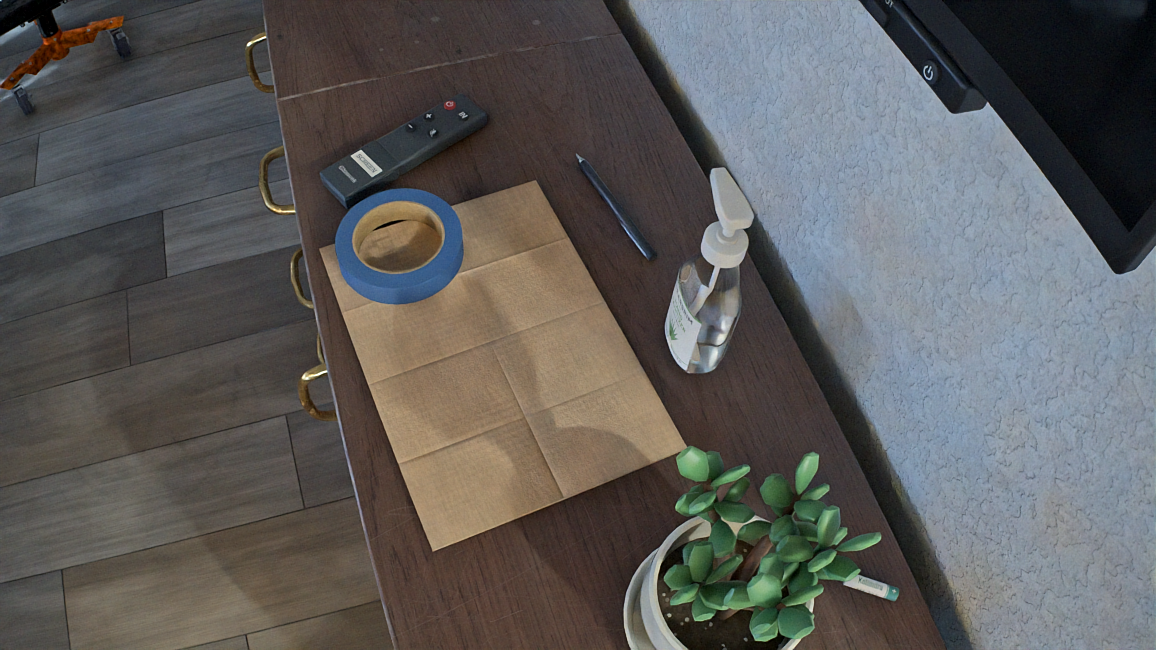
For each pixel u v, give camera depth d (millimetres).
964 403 577
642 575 606
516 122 861
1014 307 503
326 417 895
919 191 570
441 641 589
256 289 1598
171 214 1686
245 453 1420
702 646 542
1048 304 472
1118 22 277
